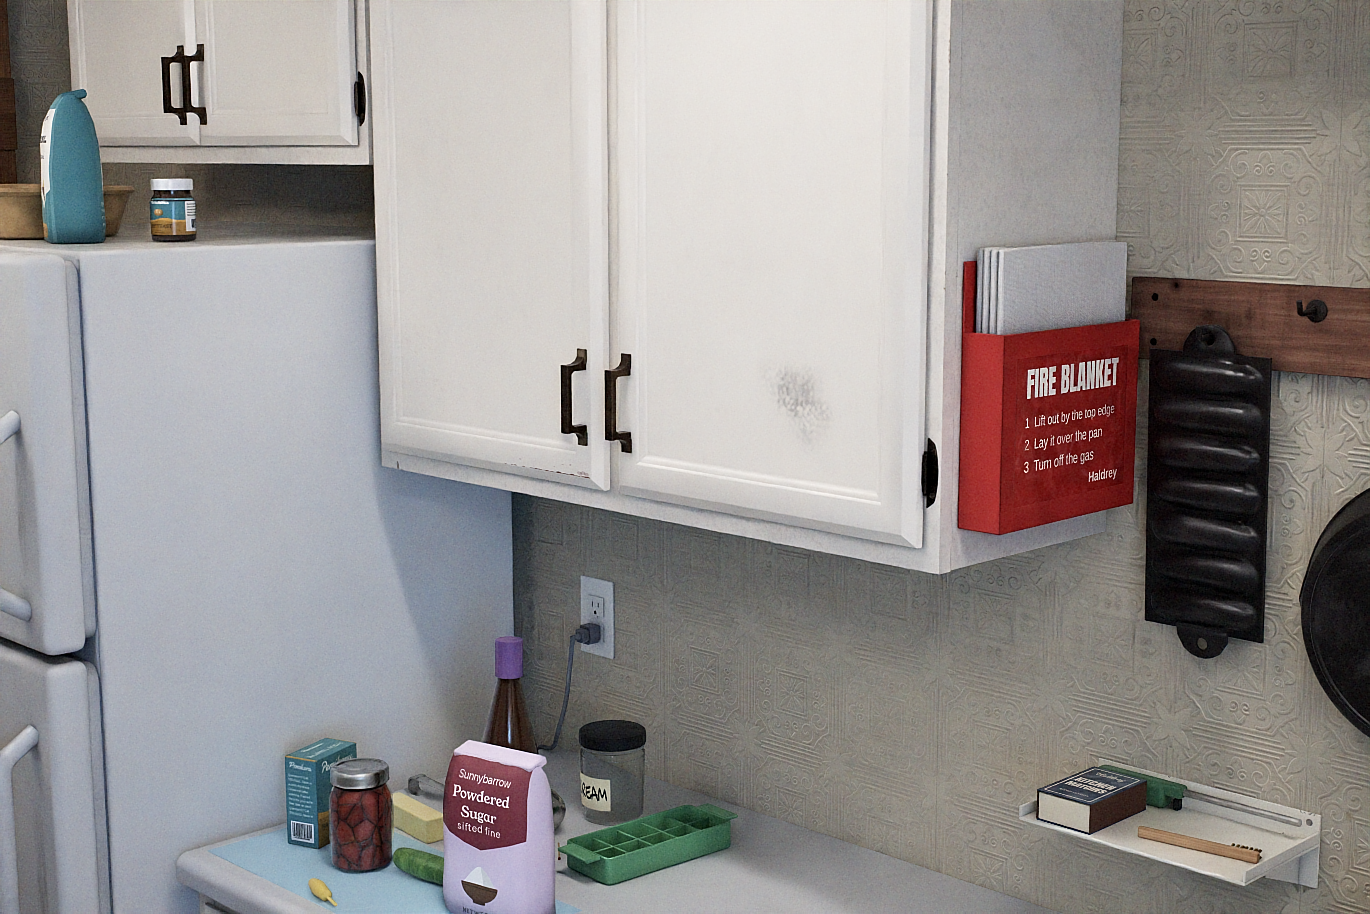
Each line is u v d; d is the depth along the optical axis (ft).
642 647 8.894
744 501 6.817
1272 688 6.608
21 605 7.596
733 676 8.487
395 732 8.837
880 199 6.251
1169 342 6.669
